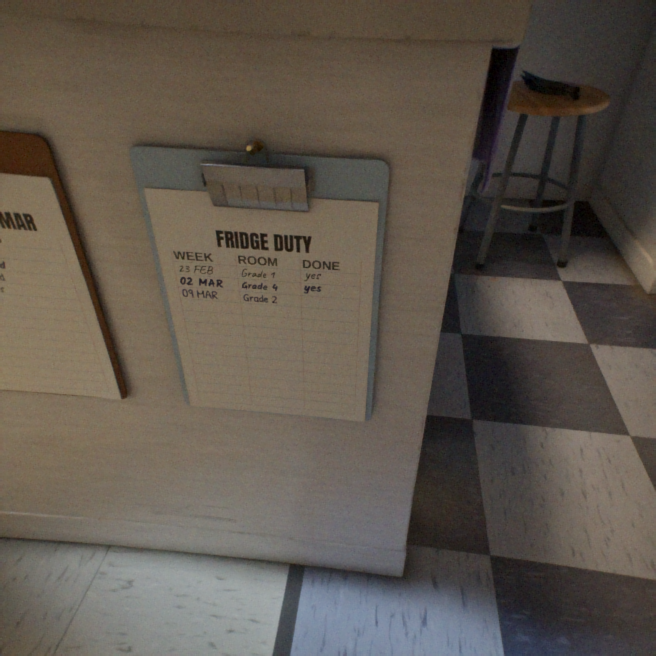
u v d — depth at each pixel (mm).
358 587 839
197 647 771
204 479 765
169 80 448
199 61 437
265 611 809
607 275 1617
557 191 2048
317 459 712
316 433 682
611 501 979
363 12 387
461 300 1498
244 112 455
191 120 465
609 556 895
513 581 855
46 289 581
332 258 519
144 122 471
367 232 498
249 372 619
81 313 596
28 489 822
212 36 425
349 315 556
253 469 739
